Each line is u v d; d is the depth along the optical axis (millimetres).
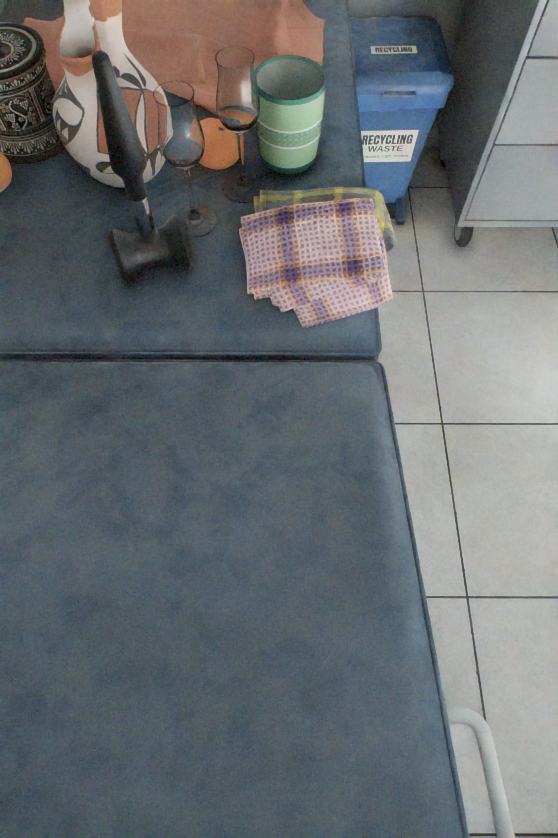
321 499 507
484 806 1031
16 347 653
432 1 1473
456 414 1398
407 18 1448
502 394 1424
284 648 419
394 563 467
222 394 595
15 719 389
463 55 1463
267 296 671
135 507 502
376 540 480
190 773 366
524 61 1139
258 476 524
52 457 540
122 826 347
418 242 1655
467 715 433
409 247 1646
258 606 440
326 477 523
